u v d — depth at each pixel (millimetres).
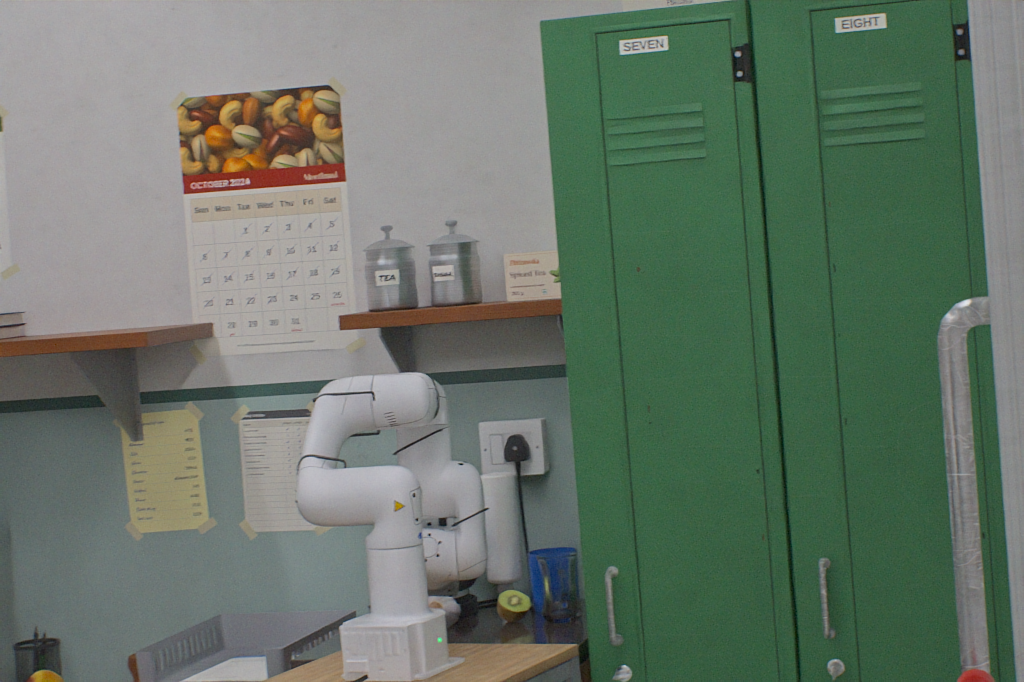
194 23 3951
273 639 3937
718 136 3261
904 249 3202
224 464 3986
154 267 3998
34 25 4030
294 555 3962
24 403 4079
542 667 3144
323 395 3285
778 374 3279
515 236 3824
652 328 3303
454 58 3833
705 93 3262
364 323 3724
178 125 3969
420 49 3847
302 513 3150
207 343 3980
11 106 4051
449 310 3684
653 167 3288
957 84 3169
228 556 3994
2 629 4118
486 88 3821
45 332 4060
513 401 3842
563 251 3331
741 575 3291
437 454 3354
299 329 3933
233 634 3958
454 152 3843
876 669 3248
